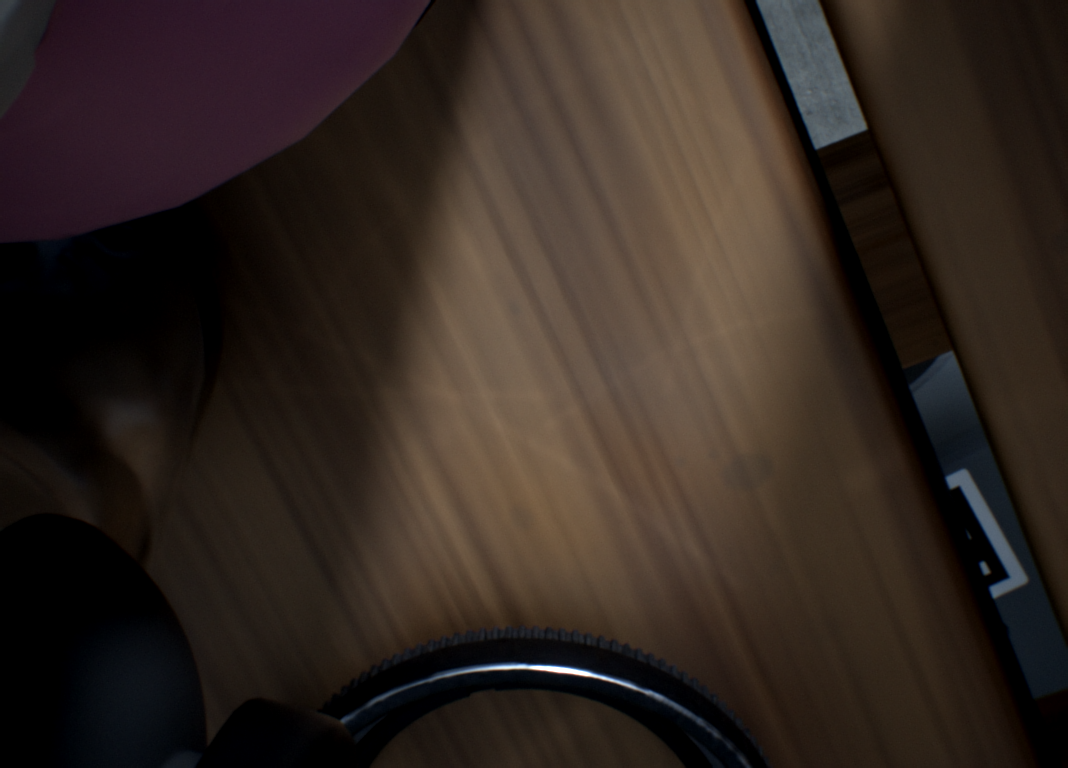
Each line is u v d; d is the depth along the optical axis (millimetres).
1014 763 250
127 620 143
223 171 118
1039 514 237
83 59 93
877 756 250
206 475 238
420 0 117
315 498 238
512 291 227
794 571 240
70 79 94
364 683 239
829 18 217
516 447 235
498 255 226
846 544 239
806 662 245
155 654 144
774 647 244
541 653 233
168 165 112
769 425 233
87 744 136
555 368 231
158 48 97
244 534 241
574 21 215
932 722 248
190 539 241
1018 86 216
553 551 240
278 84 110
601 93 218
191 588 244
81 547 145
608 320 228
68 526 146
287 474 237
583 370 231
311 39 109
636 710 245
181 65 101
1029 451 233
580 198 223
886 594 241
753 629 244
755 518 238
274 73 109
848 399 231
